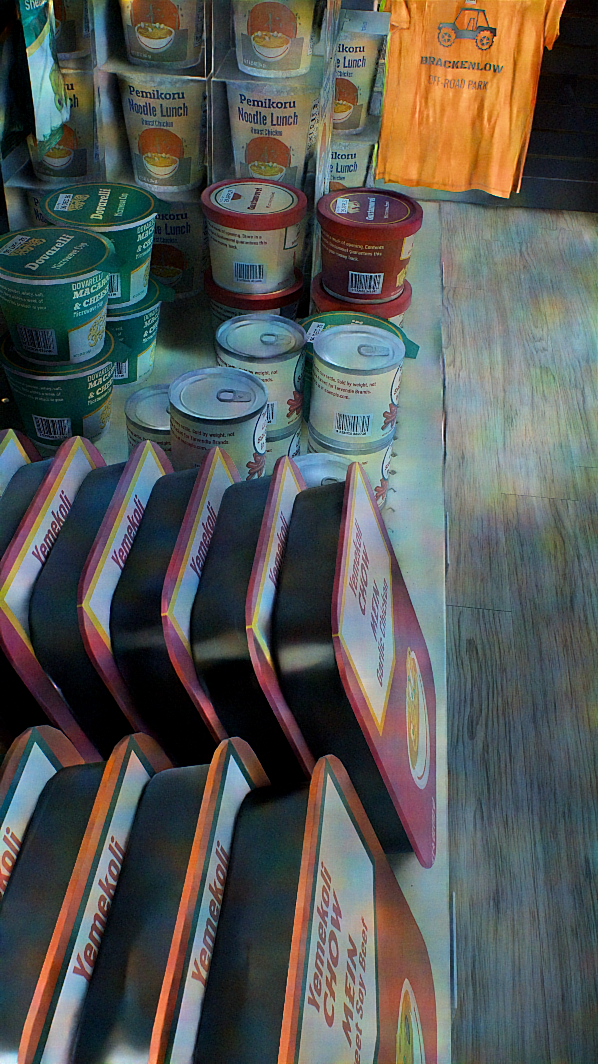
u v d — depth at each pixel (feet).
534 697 5.003
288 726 1.485
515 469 6.527
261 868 1.150
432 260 3.747
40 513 1.591
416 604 2.287
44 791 1.237
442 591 2.323
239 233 2.803
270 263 2.876
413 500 2.591
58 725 1.530
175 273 3.335
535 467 6.554
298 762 1.566
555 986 3.859
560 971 3.907
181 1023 1.002
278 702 1.462
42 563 1.569
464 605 5.503
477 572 5.721
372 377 2.261
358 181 3.800
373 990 1.252
